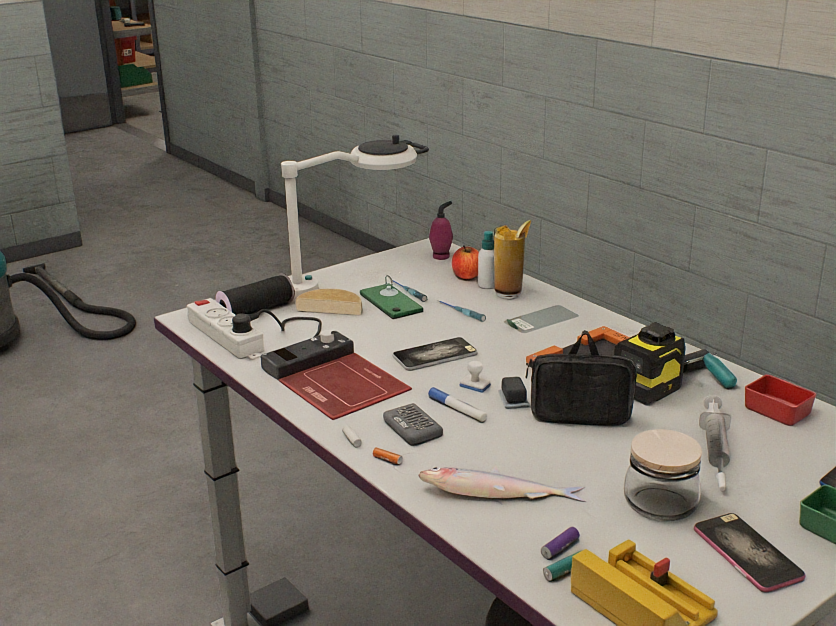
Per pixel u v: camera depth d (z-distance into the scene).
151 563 2.658
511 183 3.808
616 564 1.322
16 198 4.565
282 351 1.880
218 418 2.176
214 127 5.691
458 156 4.018
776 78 2.806
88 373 3.637
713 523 1.420
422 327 2.036
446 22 3.857
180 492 2.951
